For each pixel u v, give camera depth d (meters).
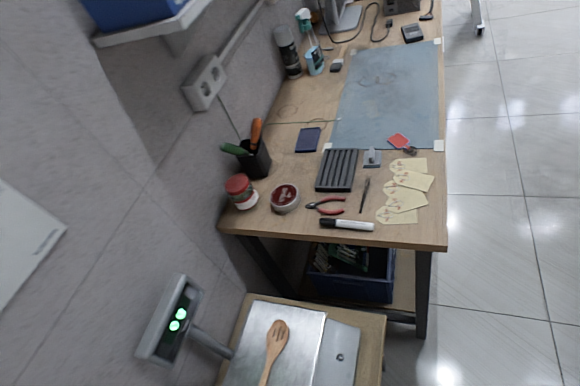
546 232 1.438
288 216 0.887
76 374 0.572
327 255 1.334
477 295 1.357
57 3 0.528
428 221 0.757
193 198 0.856
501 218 1.538
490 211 1.576
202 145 0.885
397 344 1.328
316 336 0.855
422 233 0.743
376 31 1.394
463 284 1.401
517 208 1.546
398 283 1.295
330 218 0.819
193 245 0.860
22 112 0.485
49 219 0.520
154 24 0.523
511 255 1.419
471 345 1.252
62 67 0.537
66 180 0.548
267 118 1.210
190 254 0.849
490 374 1.179
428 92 1.041
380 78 1.163
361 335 0.922
